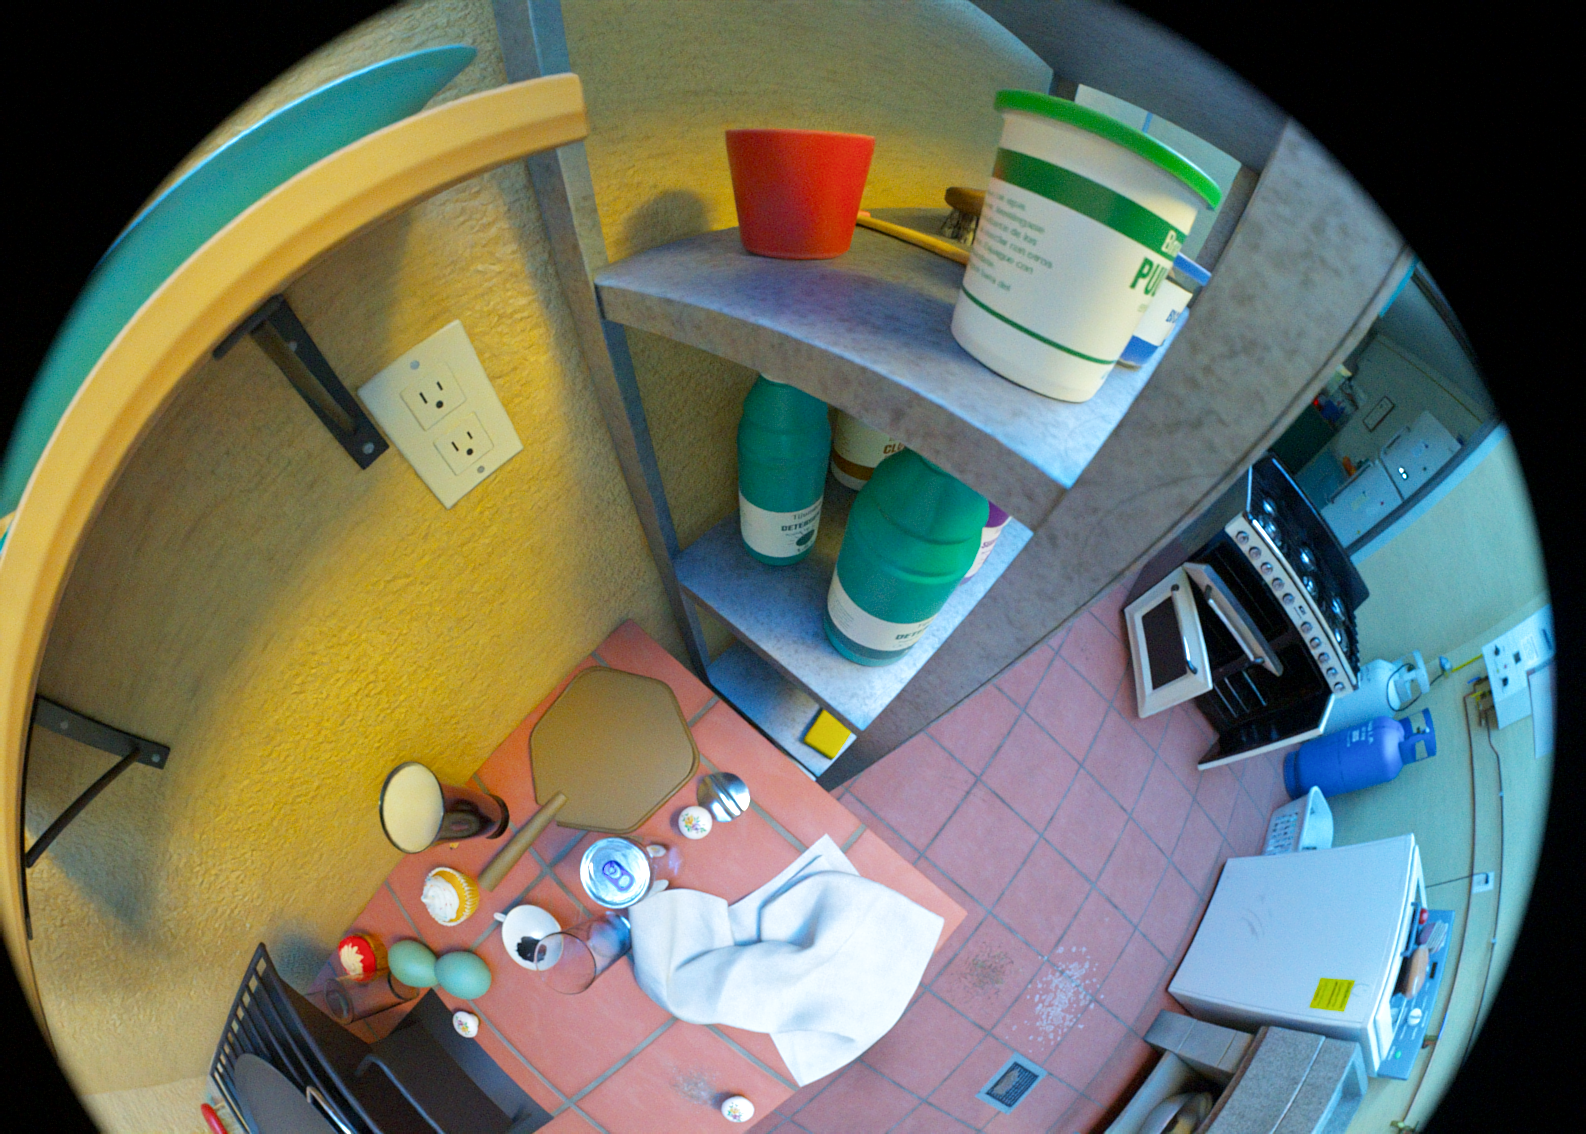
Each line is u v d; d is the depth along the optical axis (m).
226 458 0.092
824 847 0.456
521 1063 0.366
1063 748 1.290
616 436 0.300
